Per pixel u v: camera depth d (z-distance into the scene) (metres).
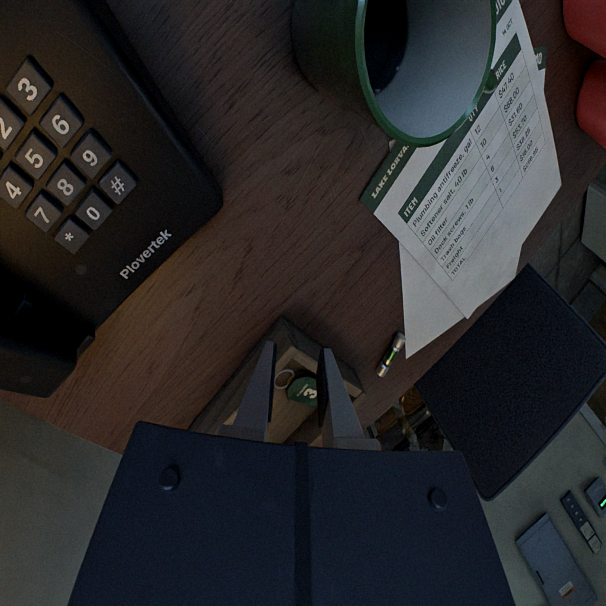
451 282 0.351
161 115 0.141
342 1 0.103
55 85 0.104
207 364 0.288
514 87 0.237
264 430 0.116
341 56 0.115
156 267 0.200
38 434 0.485
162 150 0.151
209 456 0.086
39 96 0.100
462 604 0.059
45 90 0.101
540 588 1.838
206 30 0.154
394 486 0.086
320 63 0.141
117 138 0.135
